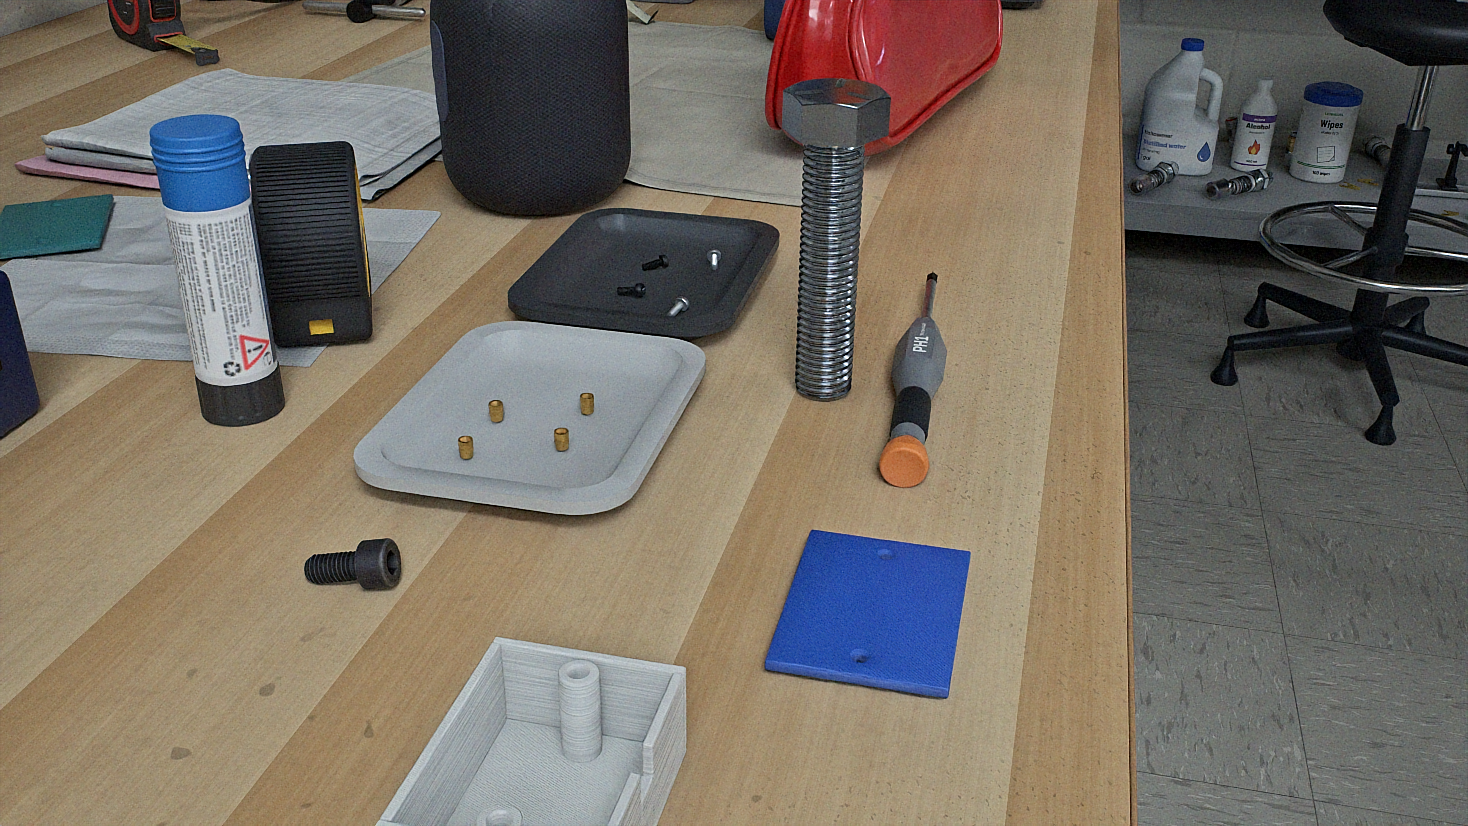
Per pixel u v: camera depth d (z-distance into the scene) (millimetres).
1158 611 1813
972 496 410
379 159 660
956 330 513
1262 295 2574
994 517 400
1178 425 2261
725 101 775
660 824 293
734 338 505
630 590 367
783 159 685
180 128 406
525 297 505
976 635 351
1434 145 2980
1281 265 2877
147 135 669
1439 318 2649
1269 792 1522
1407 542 1964
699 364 458
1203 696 1663
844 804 298
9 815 293
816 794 301
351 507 401
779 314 524
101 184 645
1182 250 2946
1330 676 1699
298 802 297
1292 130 3036
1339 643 1757
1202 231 2678
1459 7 2081
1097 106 779
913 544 379
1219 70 3012
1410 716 1635
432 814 280
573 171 594
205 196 407
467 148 593
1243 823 1480
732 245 573
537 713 315
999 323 519
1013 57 876
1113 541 390
